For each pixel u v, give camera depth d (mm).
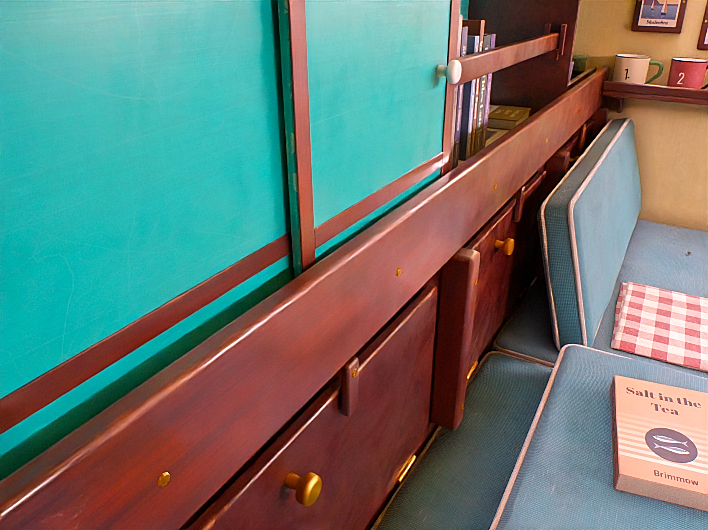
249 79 325
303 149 365
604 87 1304
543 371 889
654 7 1268
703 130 1324
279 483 411
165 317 308
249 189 348
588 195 888
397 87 462
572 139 1206
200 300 330
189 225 311
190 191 306
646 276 1169
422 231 519
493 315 893
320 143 383
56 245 243
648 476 577
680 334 963
